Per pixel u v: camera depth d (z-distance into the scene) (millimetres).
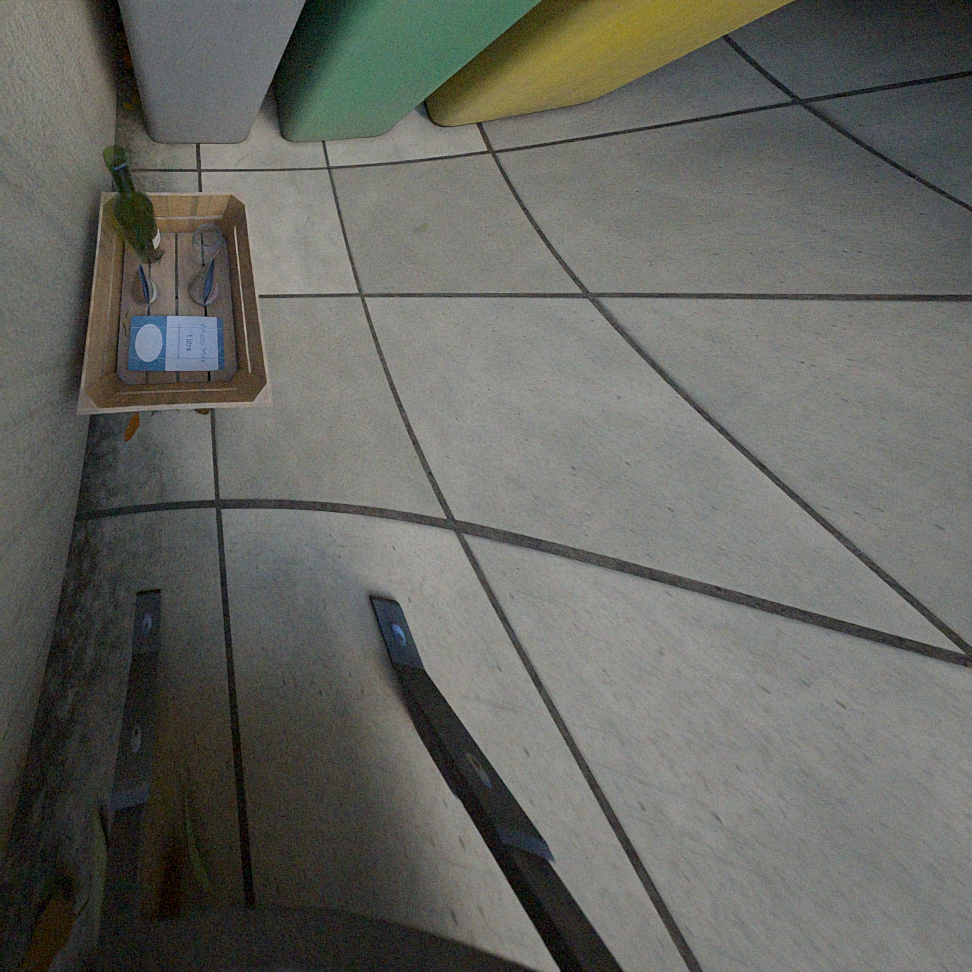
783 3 585
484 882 364
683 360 521
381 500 430
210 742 365
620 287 558
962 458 499
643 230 595
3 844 341
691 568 442
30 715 352
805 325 544
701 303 551
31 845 352
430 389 486
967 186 615
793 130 655
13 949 344
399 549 416
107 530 404
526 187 630
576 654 408
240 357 463
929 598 455
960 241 587
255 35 442
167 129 612
